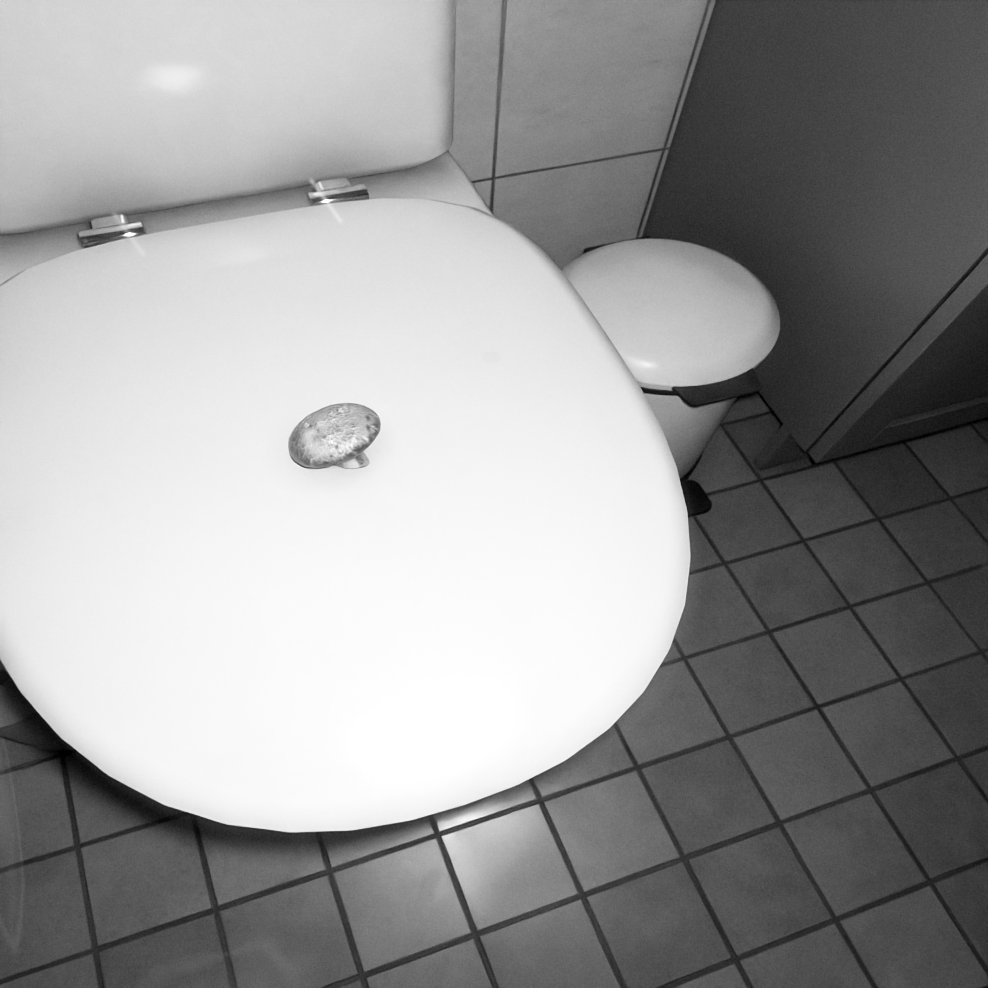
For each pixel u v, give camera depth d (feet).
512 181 2.908
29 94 1.563
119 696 1.205
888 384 2.380
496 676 1.242
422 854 2.438
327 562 1.322
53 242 1.895
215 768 1.160
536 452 1.458
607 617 1.306
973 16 1.734
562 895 2.397
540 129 2.728
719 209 2.844
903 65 1.938
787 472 3.226
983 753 2.675
